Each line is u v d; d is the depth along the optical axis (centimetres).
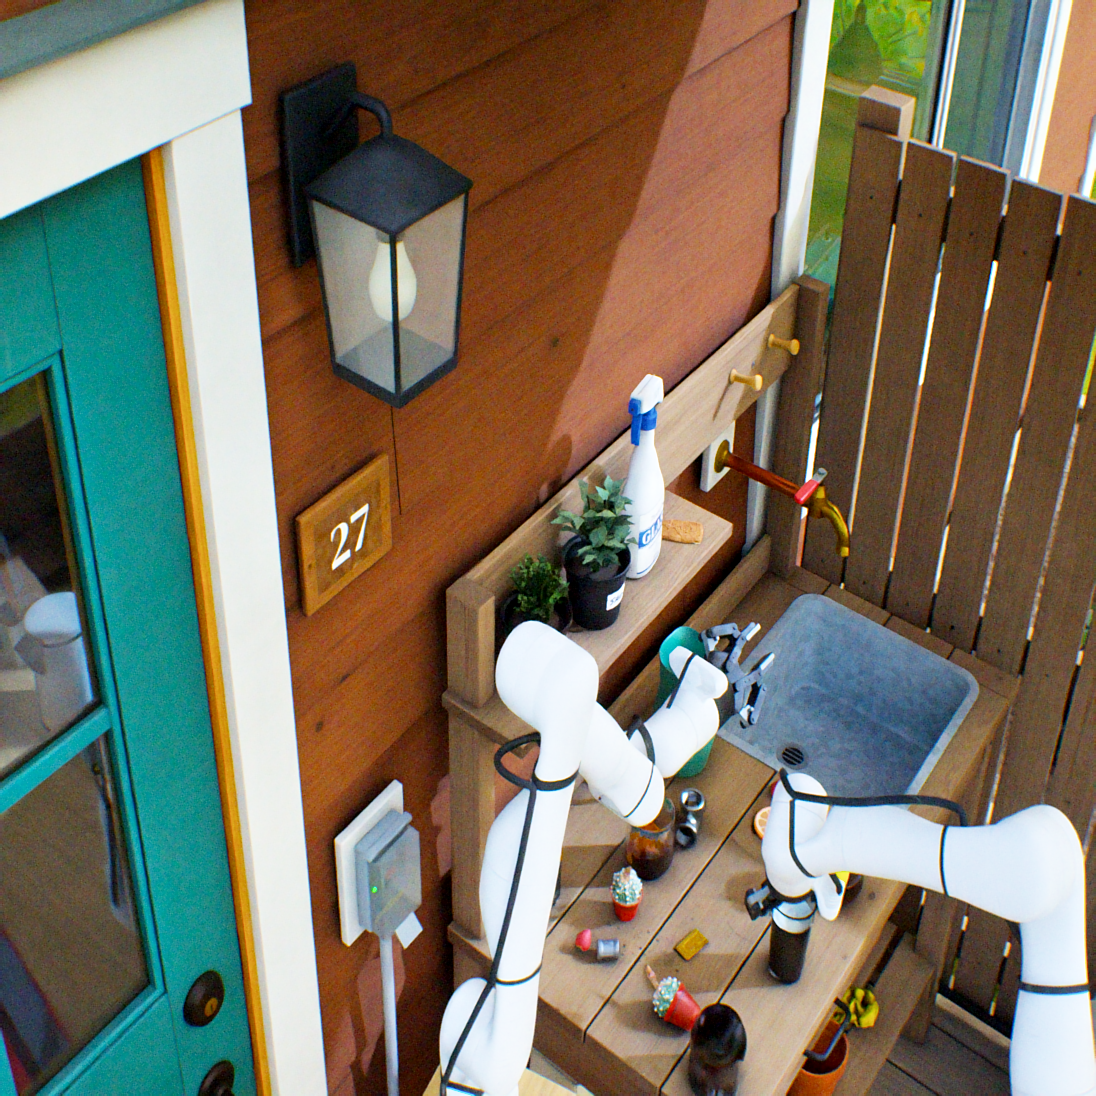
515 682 158.3
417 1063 240.3
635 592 222.5
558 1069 248.0
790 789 172.5
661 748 190.1
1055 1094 149.1
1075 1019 150.7
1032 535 268.9
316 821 195.1
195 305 143.3
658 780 184.8
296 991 197.2
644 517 219.2
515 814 163.0
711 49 220.6
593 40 194.1
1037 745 286.0
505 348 198.7
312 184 147.7
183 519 155.5
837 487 293.1
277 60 146.9
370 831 200.8
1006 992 315.9
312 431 168.5
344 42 154.1
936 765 256.4
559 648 158.0
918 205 258.2
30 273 129.6
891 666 283.2
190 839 173.0
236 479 156.0
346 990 215.3
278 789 179.6
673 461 242.3
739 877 236.3
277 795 179.8
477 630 196.1
